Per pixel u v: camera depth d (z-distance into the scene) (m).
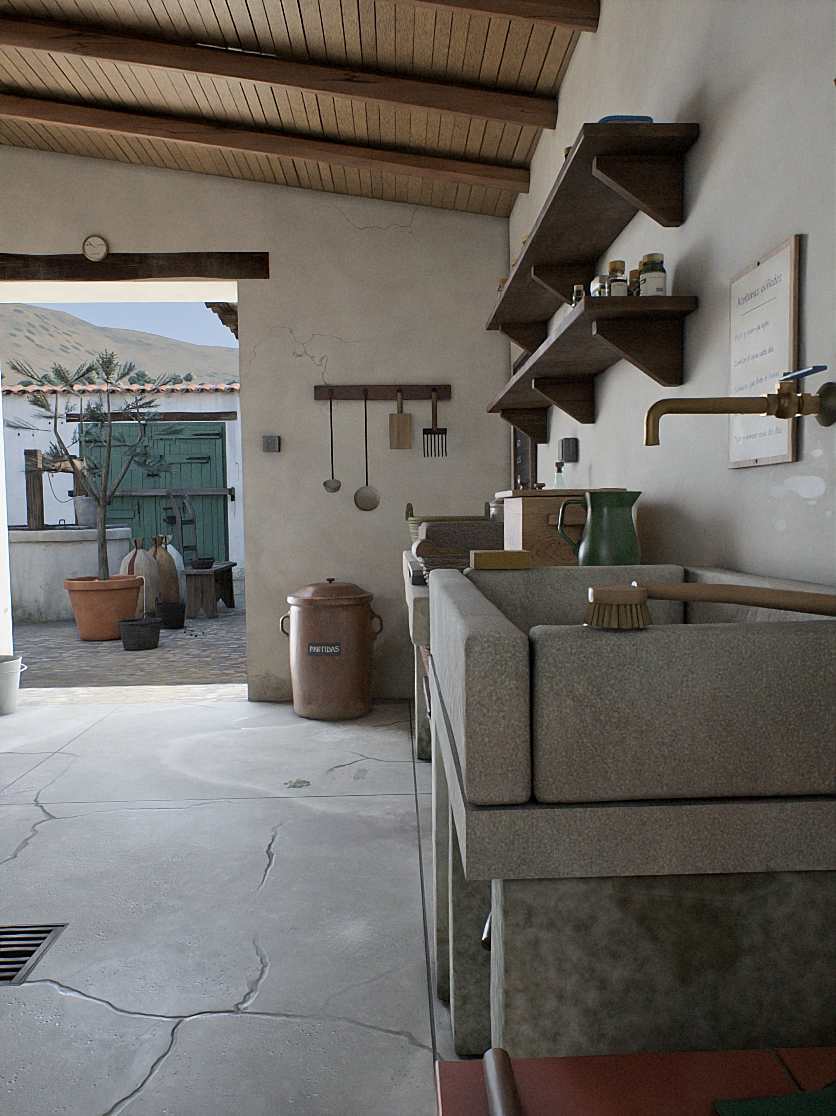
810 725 0.737
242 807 2.720
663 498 1.821
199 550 11.468
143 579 6.508
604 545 1.643
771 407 1.105
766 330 1.281
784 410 1.105
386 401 4.169
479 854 0.731
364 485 4.191
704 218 1.558
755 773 0.739
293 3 2.565
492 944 0.830
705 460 1.570
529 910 0.740
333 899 2.069
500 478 4.212
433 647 1.391
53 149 4.018
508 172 3.491
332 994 1.663
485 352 4.171
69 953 1.832
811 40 1.155
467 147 3.407
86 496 8.502
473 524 2.686
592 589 0.746
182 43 2.858
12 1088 1.403
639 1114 0.612
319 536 4.200
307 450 4.170
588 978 0.746
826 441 1.130
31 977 1.739
